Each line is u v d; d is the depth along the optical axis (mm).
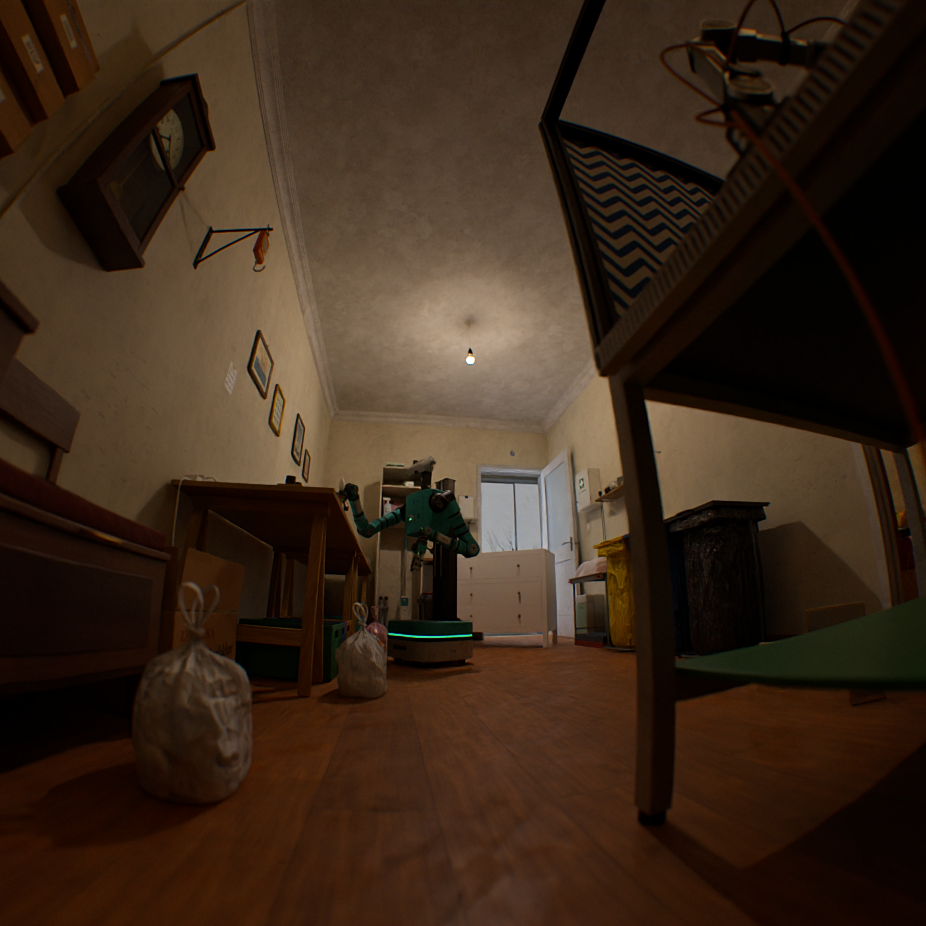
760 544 1997
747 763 543
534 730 951
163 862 279
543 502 5349
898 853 174
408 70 1535
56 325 732
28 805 267
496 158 2073
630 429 594
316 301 3310
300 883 307
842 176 221
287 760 681
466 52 1439
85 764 439
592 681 1595
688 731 792
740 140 314
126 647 610
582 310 3408
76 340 820
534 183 2233
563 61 747
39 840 219
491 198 2364
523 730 957
